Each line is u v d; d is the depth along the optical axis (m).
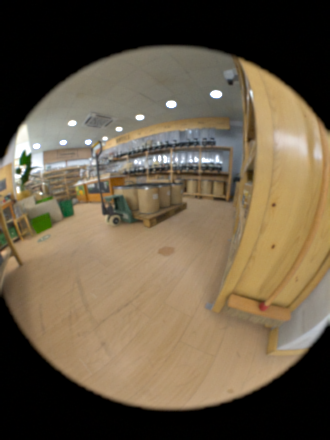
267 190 0.222
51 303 0.409
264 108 0.131
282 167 0.185
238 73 0.261
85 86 0.663
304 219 0.188
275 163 0.192
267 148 0.181
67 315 0.388
